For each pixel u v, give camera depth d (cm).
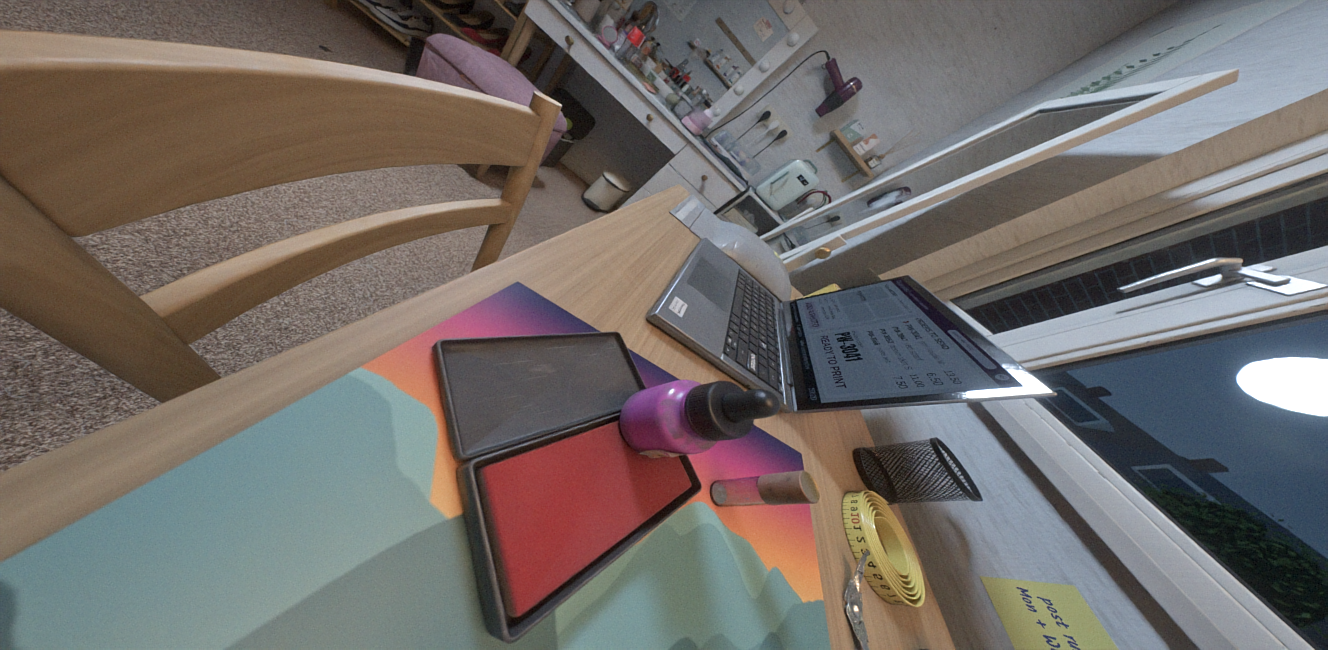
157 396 20.1
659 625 13.5
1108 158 70.8
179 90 12.4
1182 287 51.1
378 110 20.3
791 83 146.0
